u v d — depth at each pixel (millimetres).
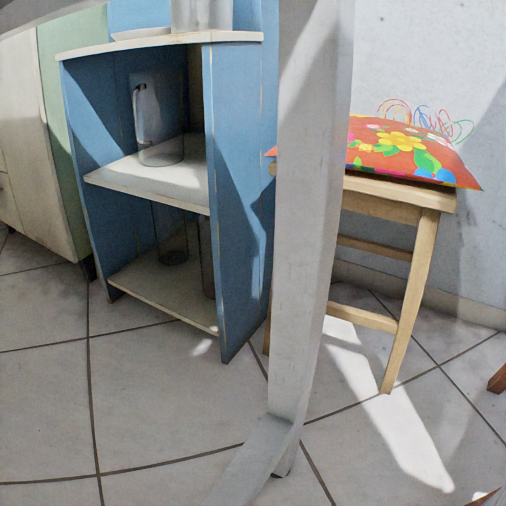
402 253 830
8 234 1298
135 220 957
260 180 685
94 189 805
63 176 820
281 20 214
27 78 676
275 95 640
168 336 863
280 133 258
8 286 1010
